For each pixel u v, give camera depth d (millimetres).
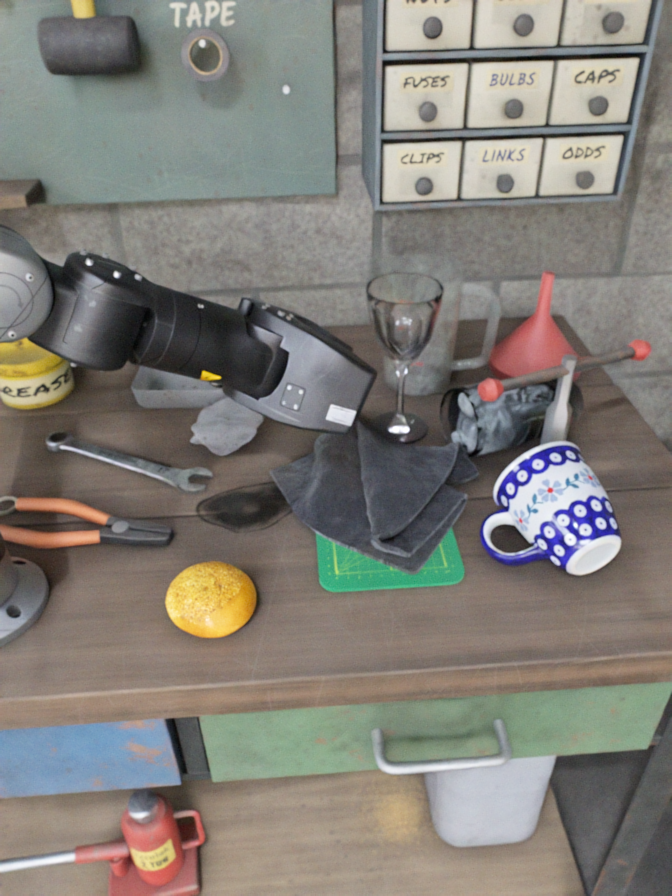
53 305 503
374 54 763
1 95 864
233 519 718
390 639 594
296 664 575
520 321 1068
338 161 955
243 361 587
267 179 942
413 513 687
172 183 937
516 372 916
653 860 1254
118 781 659
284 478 757
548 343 908
